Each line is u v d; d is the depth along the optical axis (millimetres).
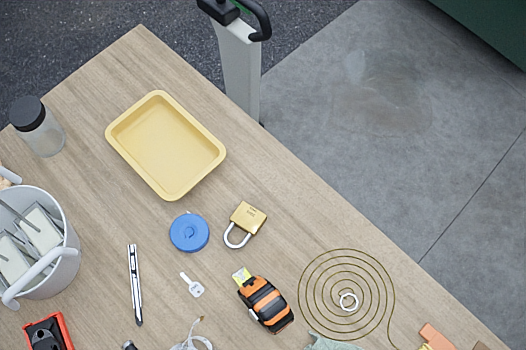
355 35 2065
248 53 1382
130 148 839
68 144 846
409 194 1765
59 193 807
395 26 2094
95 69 914
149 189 812
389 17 2115
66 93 891
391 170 1803
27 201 732
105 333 714
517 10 1679
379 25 2093
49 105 880
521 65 1852
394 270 761
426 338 710
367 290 747
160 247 772
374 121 1888
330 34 2064
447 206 1747
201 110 876
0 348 697
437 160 1823
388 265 764
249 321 727
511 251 1677
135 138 847
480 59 2032
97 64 918
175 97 887
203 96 888
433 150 1841
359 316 731
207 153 836
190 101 883
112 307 731
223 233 773
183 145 842
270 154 841
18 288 582
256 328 723
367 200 1754
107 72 910
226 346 711
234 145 847
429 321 727
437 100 1935
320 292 746
